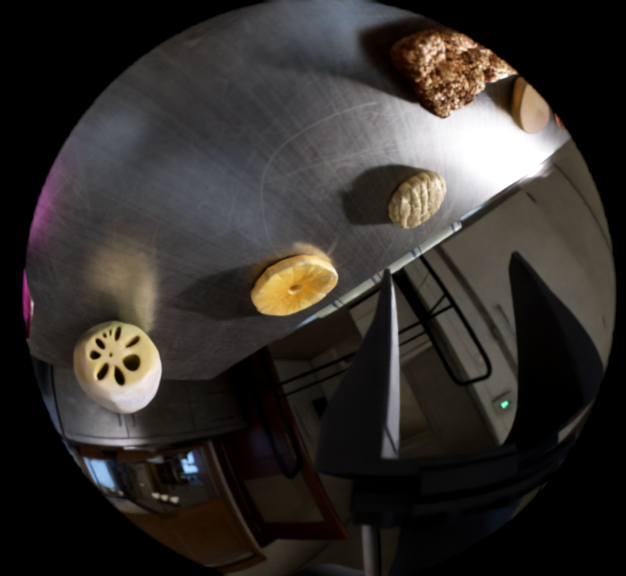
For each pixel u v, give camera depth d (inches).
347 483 117.99
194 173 3.53
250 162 3.84
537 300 2.81
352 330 150.05
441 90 2.95
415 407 236.82
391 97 3.53
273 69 2.54
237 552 43.59
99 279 4.16
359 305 109.81
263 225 5.27
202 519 47.22
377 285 104.97
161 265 4.86
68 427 21.06
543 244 51.15
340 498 104.63
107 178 2.68
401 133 4.36
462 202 7.58
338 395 2.86
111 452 38.65
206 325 7.86
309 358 168.41
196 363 10.28
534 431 2.65
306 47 2.34
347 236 6.86
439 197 6.26
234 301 7.35
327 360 164.09
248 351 11.46
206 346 9.21
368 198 5.82
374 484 2.16
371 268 9.16
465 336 60.86
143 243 4.14
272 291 7.13
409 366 137.07
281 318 9.74
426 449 118.20
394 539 60.18
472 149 5.36
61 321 4.22
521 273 3.24
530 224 54.17
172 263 4.97
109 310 5.08
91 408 30.19
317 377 164.43
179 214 4.06
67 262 3.26
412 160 5.15
